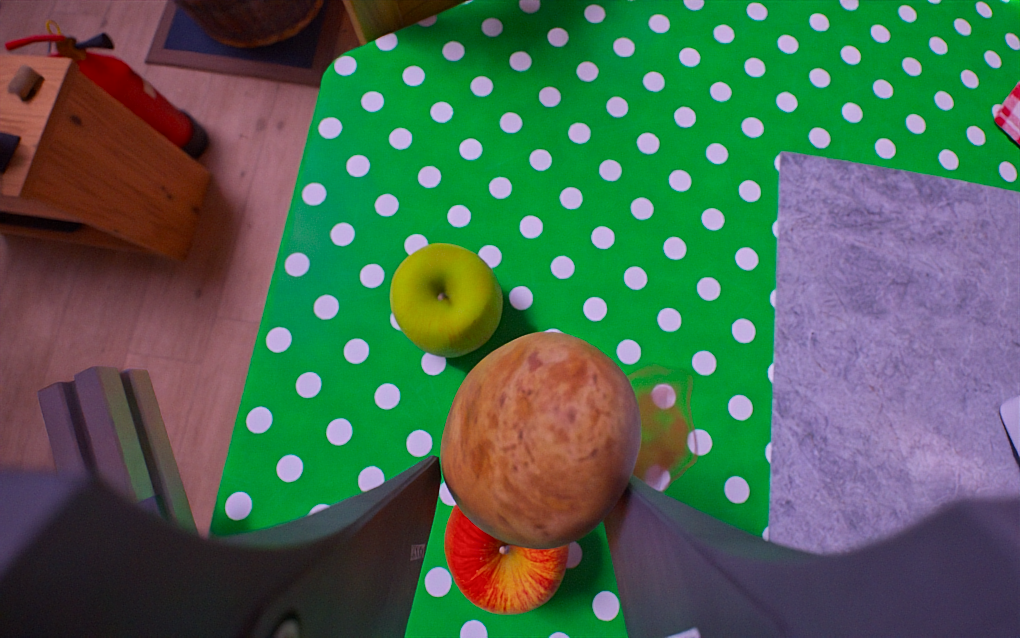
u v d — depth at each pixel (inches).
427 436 11.33
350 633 2.85
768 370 11.98
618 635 10.64
